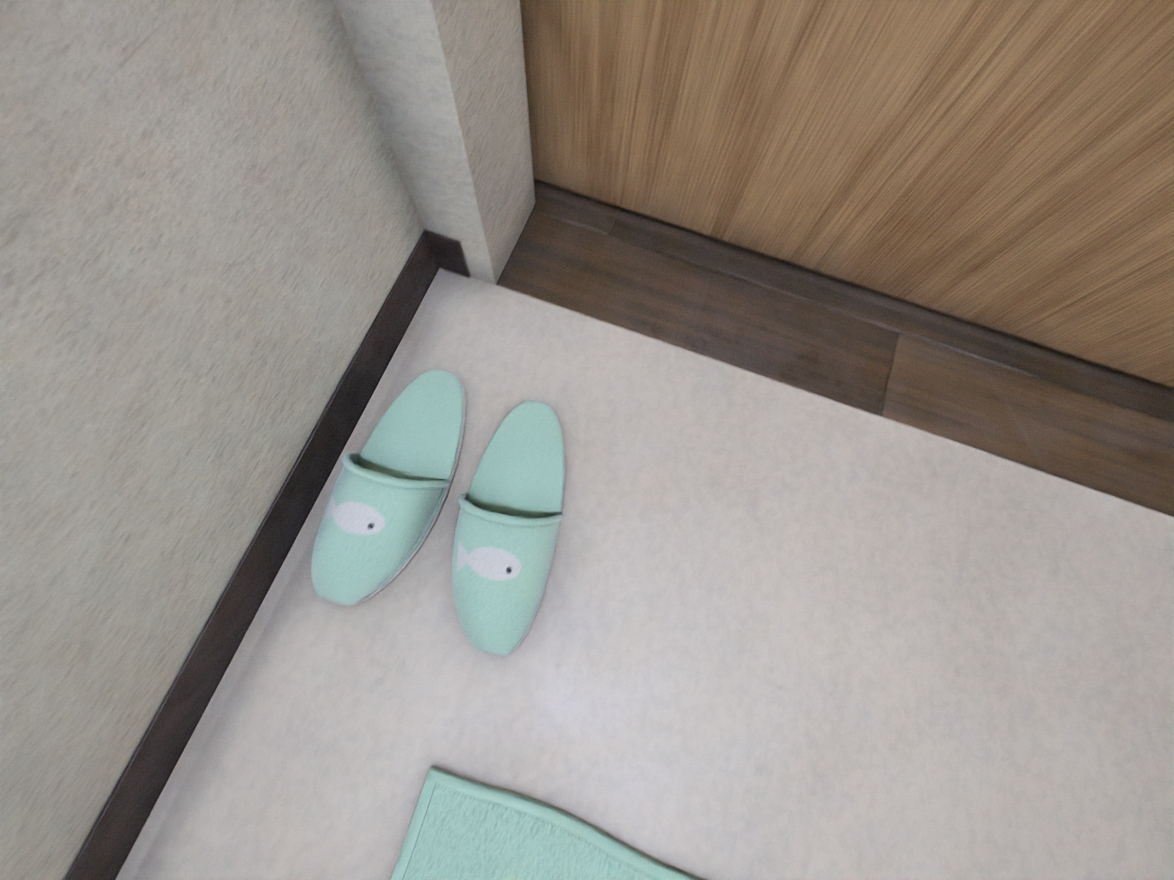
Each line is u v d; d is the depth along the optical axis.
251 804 0.419
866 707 0.458
